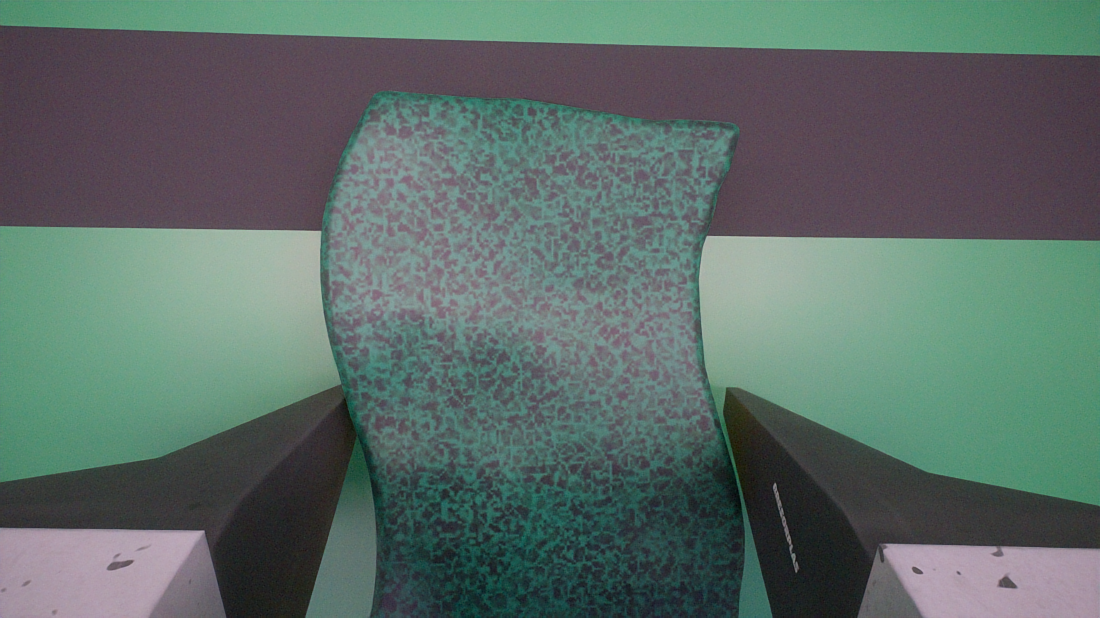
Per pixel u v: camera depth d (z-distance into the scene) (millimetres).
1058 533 79
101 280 136
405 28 136
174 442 138
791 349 144
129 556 70
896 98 142
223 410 138
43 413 137
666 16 139
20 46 133
